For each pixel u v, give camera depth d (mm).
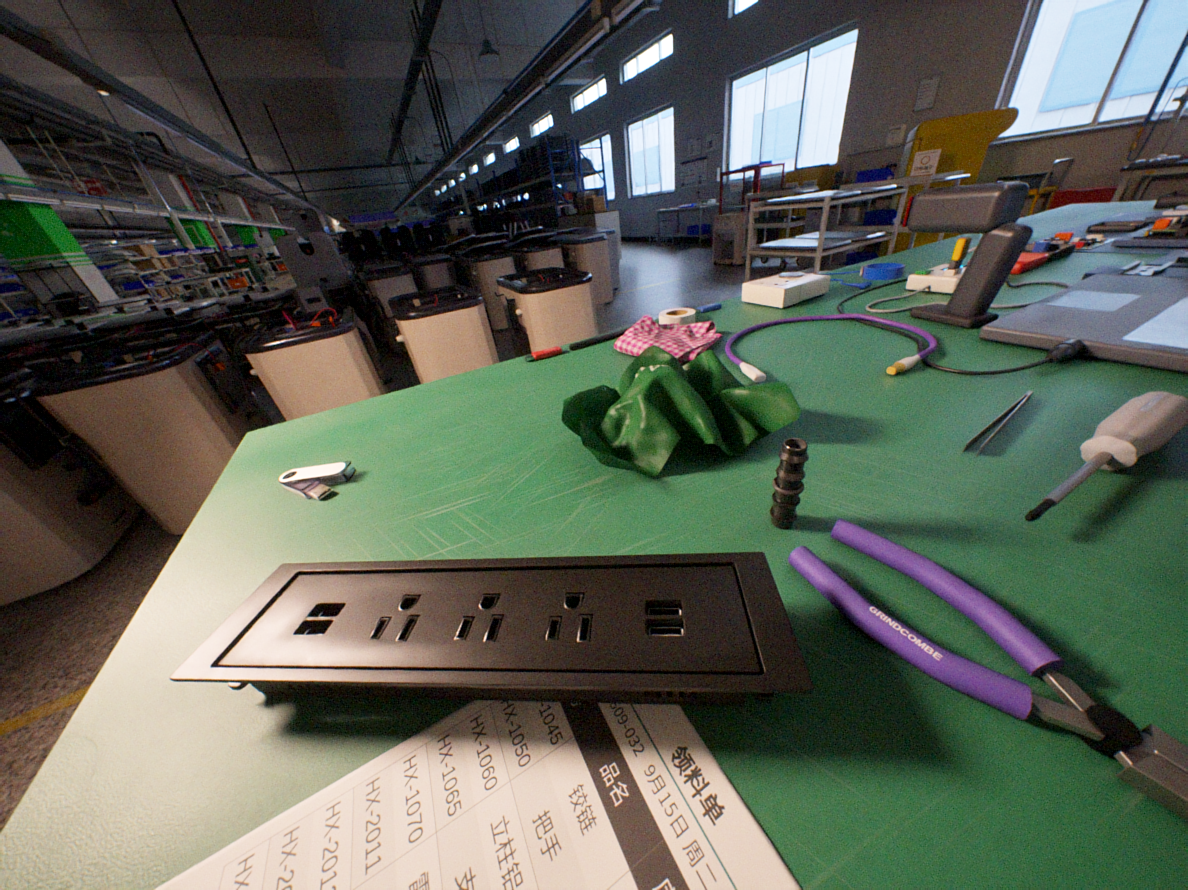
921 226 500
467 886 125
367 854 134
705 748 149
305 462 382
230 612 232
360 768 156
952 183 3608
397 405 481
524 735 159
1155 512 217
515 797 142
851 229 3588
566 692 163
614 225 6961
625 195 10526
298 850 137
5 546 1283
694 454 317
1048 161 4063
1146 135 3527
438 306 1637
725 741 150
